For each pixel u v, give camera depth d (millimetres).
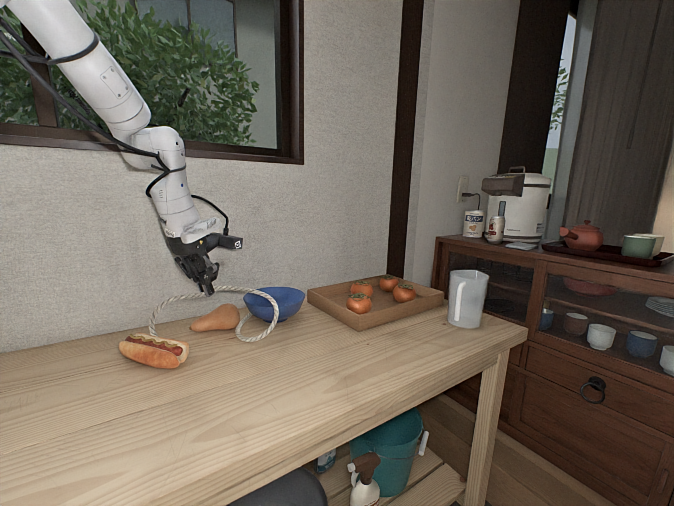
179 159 586
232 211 886
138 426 476
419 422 1017
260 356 680
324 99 974
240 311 924
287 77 949
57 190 672
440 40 1189
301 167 977
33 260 673
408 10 1075
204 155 812
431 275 1447
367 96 1059
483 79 1373
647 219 2684
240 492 477
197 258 681
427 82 1195
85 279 730
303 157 967
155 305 824
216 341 744
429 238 1386
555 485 1000
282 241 991
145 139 552
